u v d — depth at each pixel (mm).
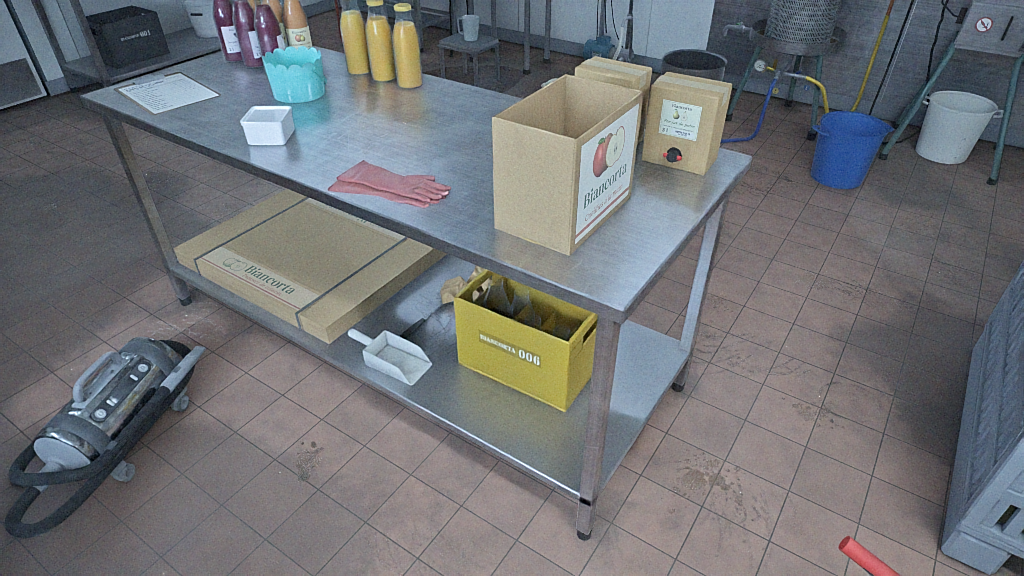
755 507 1921
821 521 1883
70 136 3996
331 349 2181
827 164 3393
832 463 2044
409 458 2066
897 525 1872
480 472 2023
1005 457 1562
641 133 1813
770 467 2033
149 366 2074
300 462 2056
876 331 2537
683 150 1666
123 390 1983
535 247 1419
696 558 1795
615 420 1931
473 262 1430
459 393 2020
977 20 3234
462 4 5524
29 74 4378
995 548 1695
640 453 2078
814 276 2822
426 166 1725
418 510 1918
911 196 3367
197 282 2480
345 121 1960
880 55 3979
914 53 3875
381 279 2370
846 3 3939
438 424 2176
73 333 2549
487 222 1502
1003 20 3178
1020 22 3146
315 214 2734
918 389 2292
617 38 4892
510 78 4757
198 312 2647
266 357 2436
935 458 2057
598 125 1285
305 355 2444
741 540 1837
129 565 1786
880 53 3974
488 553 1809
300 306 2248
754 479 1998
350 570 1772
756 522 1881
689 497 1949
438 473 2021
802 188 3439
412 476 2012
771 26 3734
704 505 1927
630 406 1974
